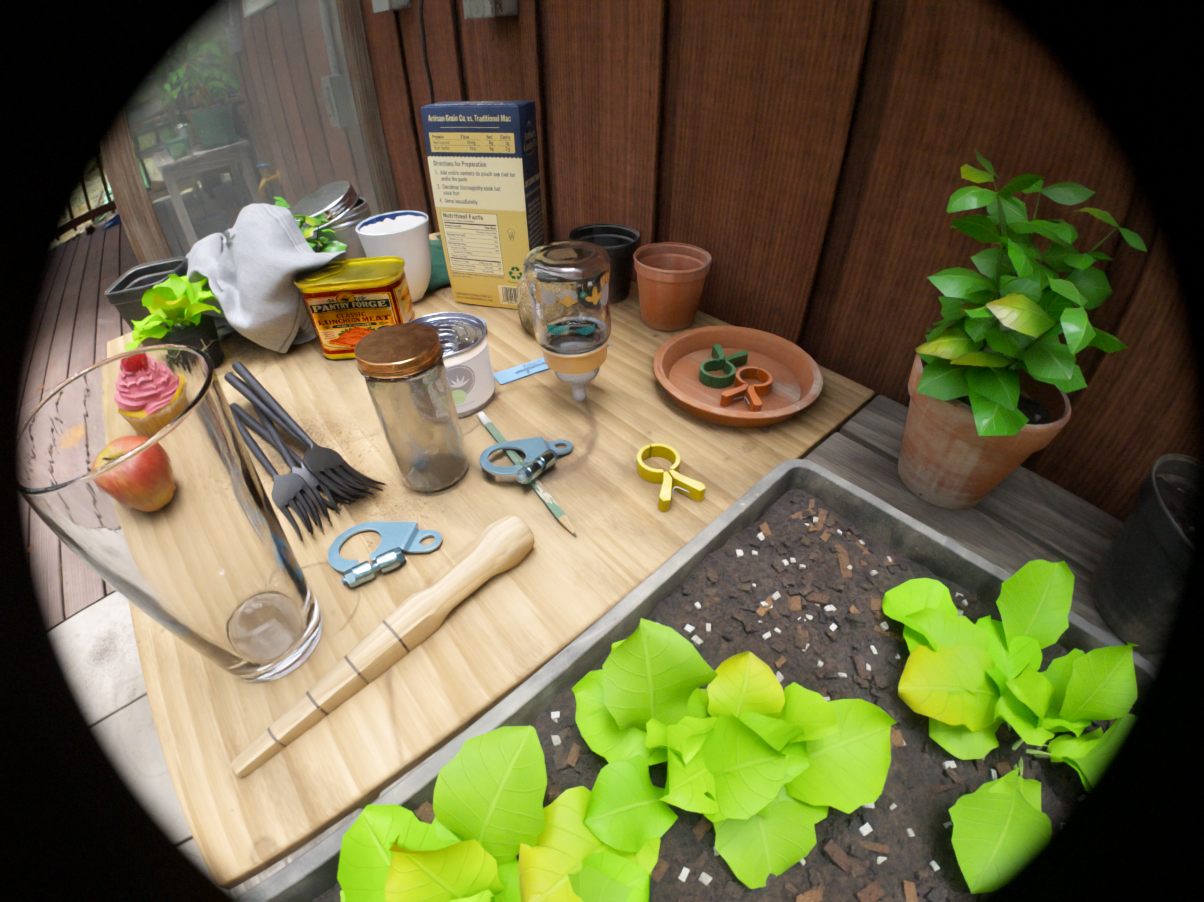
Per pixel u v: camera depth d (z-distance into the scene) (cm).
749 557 27.3
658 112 54.1
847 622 24.6
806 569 26.8
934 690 20.4
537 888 14.1
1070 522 34.4
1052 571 21.6
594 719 19.1
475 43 70.8
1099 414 35.3
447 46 76.0
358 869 13.8
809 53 39.7
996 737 19.7
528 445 39.4
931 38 32.5
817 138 42.9
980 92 32.0
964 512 35.4
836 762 17.7
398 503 36.1
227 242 45.2
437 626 28.4
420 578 31.4
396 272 46.4
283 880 15.0
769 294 54.3
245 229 44.8
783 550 27.8
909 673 21.0
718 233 55.6
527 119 46.8
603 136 61.5
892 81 36.1
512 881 15.5
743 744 16.2
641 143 57.7
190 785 21.4
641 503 36.1
